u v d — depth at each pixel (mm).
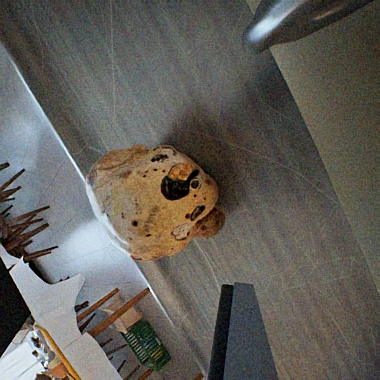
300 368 114
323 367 105
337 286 84
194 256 125
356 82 53
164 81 89
